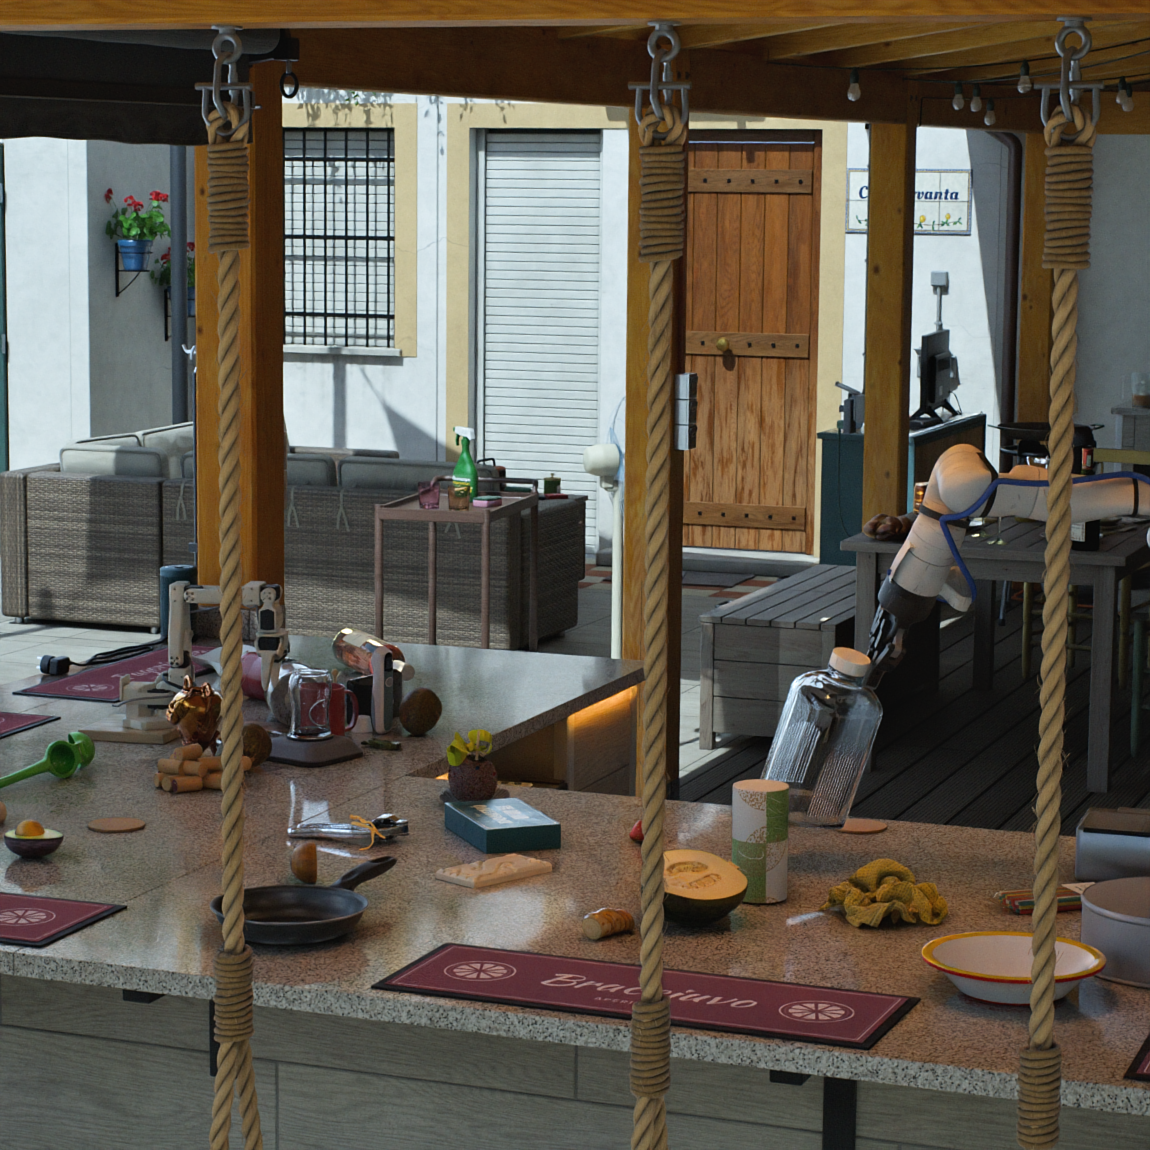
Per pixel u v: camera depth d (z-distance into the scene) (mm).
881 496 10990
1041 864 2956
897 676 10318
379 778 4742
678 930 3813
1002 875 4127
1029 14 2801
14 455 14224
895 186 10822
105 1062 4004
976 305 13628
